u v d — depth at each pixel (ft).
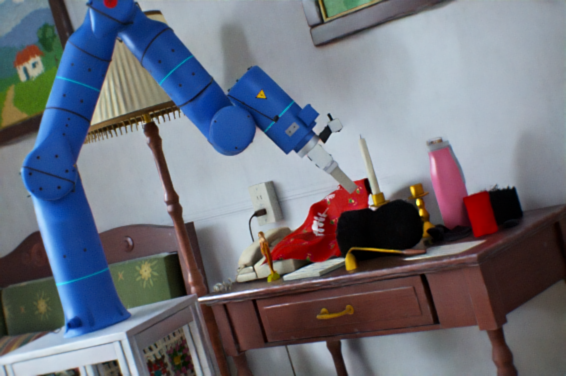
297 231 9.107
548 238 7.834
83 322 8.002
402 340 9.404
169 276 10.534
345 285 7.910
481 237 7.597
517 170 8.284
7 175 12.729
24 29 11.814
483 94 8.326
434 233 8.026
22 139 12.371
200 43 10.177
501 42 8.125
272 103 7.791
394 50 8.769
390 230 7.912
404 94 8.803
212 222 10.628
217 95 8.147
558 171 8.060
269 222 9.949
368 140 9.149
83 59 7.832
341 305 7.958
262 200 9.943
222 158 10.335
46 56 11.670
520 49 8.035
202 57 10.202
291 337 8.384
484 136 8.405
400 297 7.581
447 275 7.296
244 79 7.779
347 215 8.117
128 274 10.842
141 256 10.992
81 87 7.833
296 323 8.301
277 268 8.667
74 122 7.833
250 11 9.680
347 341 9.825
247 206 10.263
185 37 10.288
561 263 7.902
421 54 8.610
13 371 8.015
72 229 8.000
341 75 9.178
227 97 8.025
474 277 7.130
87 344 7.667
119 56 9.073
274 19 9.519
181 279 10.617
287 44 9.488
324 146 9.478
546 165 8.114
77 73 7.826
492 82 8.251
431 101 8.649
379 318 7.749
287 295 8.309
